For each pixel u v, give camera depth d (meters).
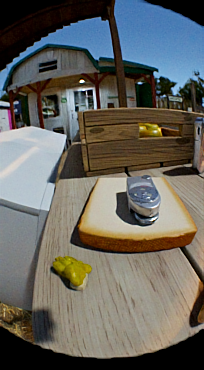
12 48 1.377
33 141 0.596
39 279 0.092
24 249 0.229
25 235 0.216
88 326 0.055
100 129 0.254
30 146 0.502
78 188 0.247
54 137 0.901
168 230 0.116
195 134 0.237
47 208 0.211
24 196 0.215
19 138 0.560
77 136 0.944
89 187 0.248
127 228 0.127
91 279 0.096
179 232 0.111
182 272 0.088
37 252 0.238
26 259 0.241
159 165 0.302
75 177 0.293
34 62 2.423
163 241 0.110
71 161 0.402
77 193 0.231
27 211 0.200
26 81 2.606
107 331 0.050
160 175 0.268
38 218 0.210
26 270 0.256
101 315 0.064
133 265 0.106
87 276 0.096
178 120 0.266
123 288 0.086
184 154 0.302
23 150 0.428
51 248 0.128
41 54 2.354
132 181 0.171
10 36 0.954
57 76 2.731
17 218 0.200
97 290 0.086
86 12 1.150
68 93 4.043
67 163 0.388
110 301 0.076
